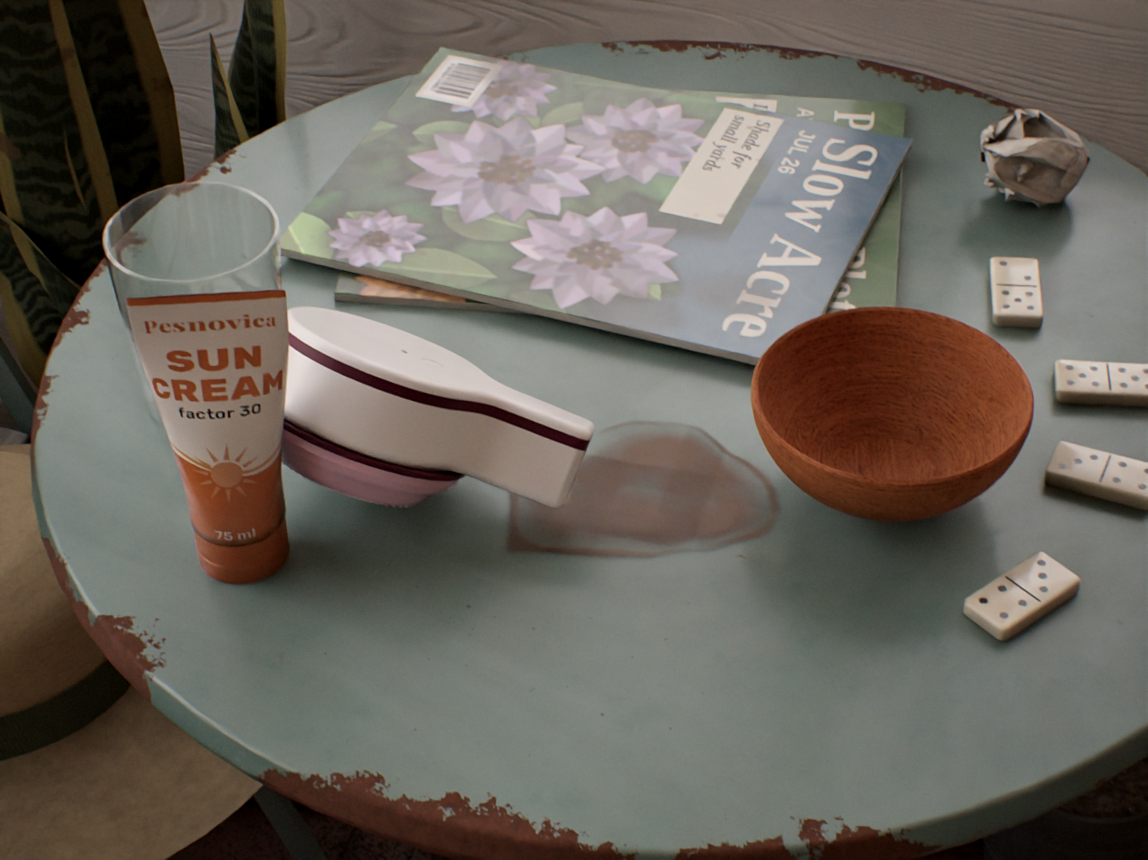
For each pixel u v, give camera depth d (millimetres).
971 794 887
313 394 956
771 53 1306
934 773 895
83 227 1486
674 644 951
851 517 1008
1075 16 1444
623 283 1125
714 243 1150
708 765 900
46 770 1226
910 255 1156
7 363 1453
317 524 1011
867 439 1036
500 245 1151
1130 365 1073
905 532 1000
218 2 1620
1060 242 1162
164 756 1237
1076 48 1458
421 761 905
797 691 930
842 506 968
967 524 1003
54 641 1211
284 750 910
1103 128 1489
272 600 975
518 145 1220
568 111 1245
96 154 1469
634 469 1034
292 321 973
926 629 955
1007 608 952
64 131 1440
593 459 1041
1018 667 938
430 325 1119
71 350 1109
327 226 1167
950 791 888
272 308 914
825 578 979
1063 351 1095
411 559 993
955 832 882
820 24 1498
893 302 1118
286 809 1637
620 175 1197
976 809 882
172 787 1224
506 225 1165
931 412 1036
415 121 1240
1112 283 1135
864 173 1195
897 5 1474
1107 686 929
